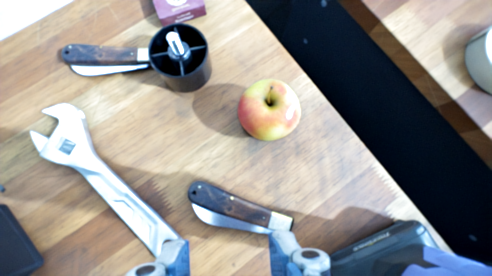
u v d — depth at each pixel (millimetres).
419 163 417
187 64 247
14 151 256
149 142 259
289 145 261
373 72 382
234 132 263
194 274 234
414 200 496
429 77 284
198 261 236
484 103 273
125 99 269
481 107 272
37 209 244
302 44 504
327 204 249
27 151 256
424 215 498
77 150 244
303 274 88
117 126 263
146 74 275
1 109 265
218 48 283
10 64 276
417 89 332
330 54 446
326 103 271
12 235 220
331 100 538
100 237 239
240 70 278
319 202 249
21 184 249
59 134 246
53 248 237
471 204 373
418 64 286
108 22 288
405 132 402
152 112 266
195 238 240
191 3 274
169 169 254
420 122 362
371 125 469
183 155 257
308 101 271
